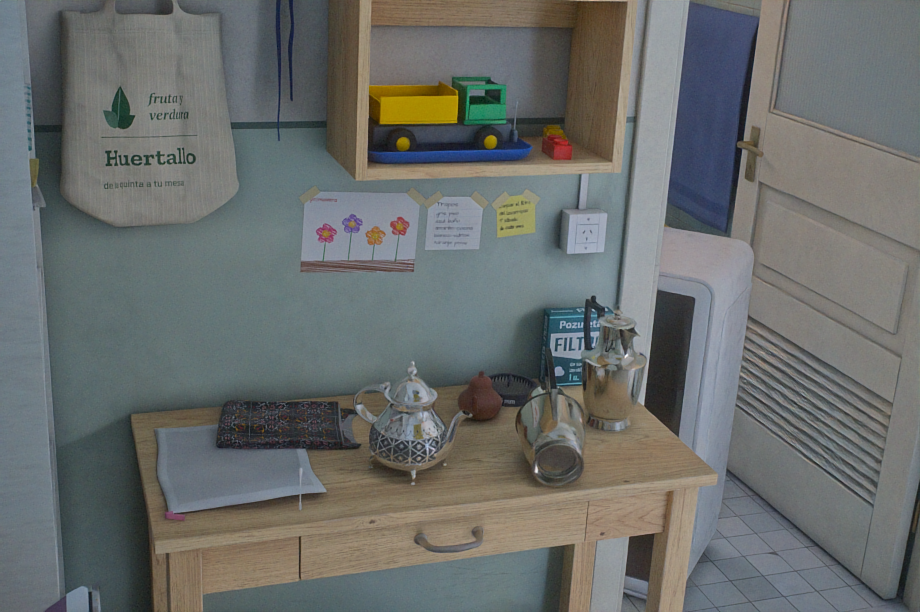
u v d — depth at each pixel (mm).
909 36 3074
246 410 2140
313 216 2124
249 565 1845
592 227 2266
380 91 2023
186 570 1796
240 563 1839
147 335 2102
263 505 1854
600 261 2341
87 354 2079
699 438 2904
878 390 3099
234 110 2019
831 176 3211
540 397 2013
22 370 1210
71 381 2086
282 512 1837
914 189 2923
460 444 2084
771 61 3421
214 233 2079
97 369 2094
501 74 2147
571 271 2328
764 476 3604
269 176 2076
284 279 2147
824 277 3277
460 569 2480
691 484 2020
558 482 1958
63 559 2193
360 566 1905
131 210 1927
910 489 3033
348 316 2211
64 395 2091
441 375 2314
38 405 1227
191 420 2118
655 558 2119
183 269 2083
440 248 2223
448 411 2208
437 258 2228
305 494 1892
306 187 2103
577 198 2279
